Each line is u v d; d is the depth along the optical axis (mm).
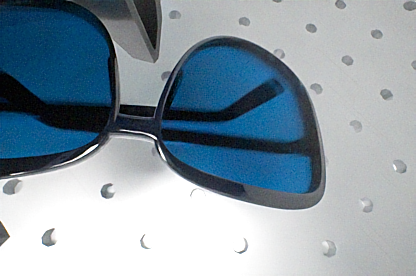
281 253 201
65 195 202
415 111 248
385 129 240
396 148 235
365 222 213
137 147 217
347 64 270
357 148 232
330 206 215
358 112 244
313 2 280
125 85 234
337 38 268
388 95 257
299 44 262
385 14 282
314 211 212
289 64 254
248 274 195
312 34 267
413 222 216
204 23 261
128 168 212
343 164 227
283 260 199
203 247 198
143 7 90
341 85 251
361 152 231
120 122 72
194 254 196
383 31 275
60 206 199
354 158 229
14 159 66
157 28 90
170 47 249
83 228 196
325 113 241
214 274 193
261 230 205
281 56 265
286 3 277
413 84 257
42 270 186
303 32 267
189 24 259
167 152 73
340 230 209
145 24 93
